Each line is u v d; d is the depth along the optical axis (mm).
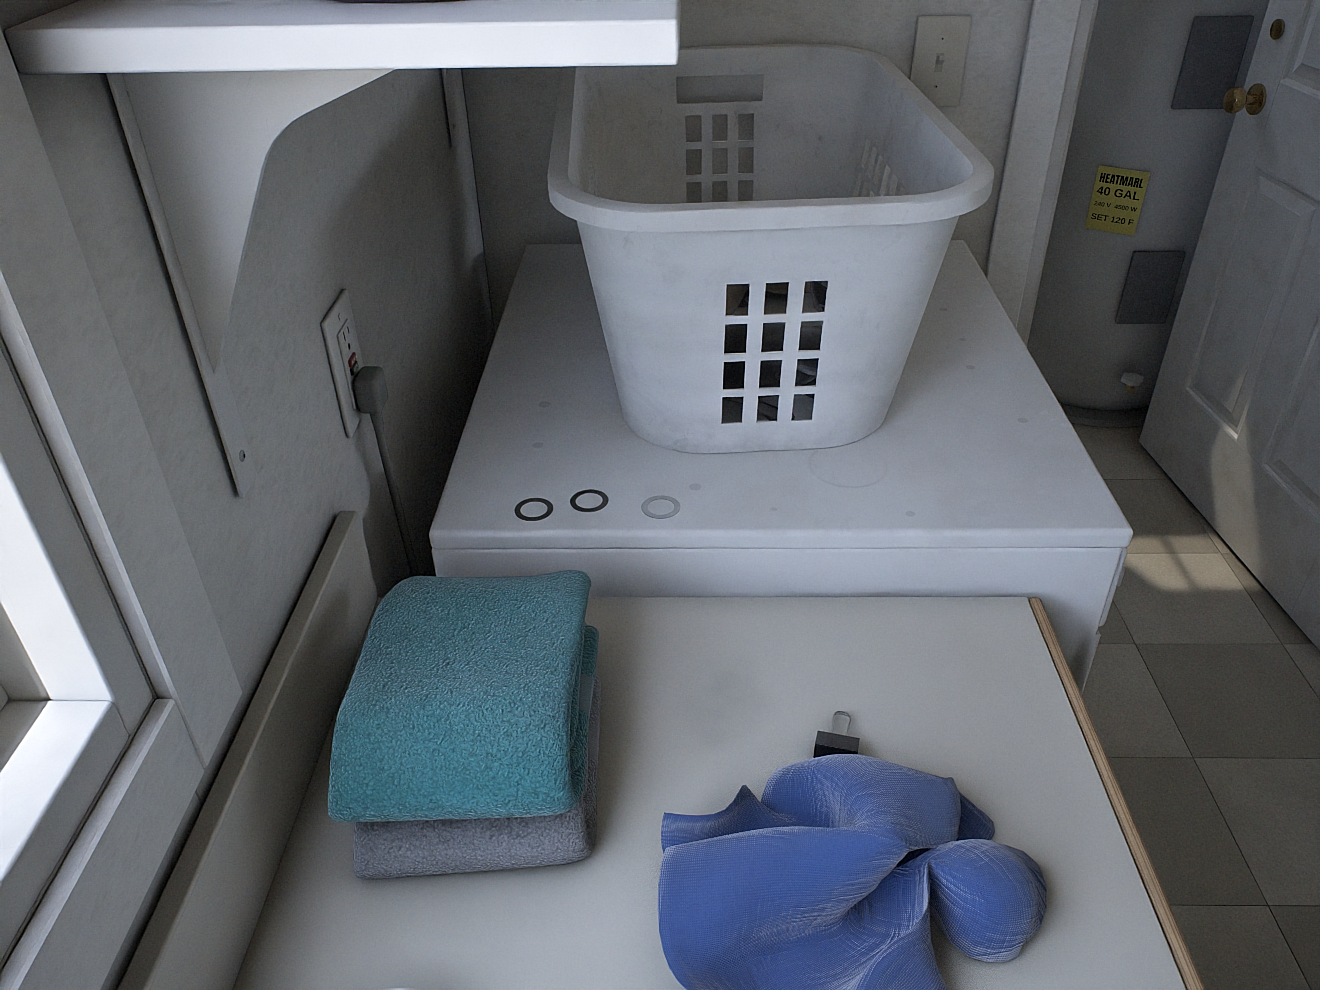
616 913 682
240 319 704
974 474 986
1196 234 2600
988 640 886
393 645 743
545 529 927
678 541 926
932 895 667
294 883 704
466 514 947
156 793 568
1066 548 924
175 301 615
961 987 637
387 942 668
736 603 931
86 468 503
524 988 641
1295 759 1914
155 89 551
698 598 937
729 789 763
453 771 661
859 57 1249
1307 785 1865
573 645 743
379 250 1020
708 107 1308
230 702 660
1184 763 1910
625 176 1325
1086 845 718
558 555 938
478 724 674
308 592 800
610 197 1309
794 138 1328
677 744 798
